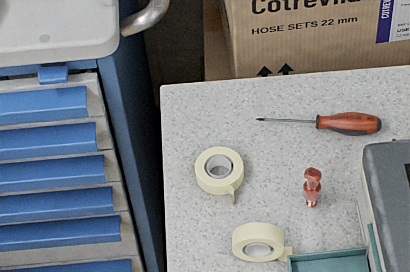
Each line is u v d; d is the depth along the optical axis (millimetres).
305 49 1426
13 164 1434
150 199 1724
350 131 1189
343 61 1459
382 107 1225
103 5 1260
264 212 1151
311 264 1094
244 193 1167
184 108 1242
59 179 1418
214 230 1141
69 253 1663
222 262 1117
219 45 1608
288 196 1161
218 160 1181
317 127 1197
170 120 1232
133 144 1477
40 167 1428
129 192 1556
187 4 1959
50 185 1429
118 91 1348
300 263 1095
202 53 2083
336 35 1409
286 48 1420
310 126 1215
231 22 1398
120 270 1681
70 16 1252
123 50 1455
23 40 1234
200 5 1963
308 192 1118
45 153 1363
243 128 1219
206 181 1156
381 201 998
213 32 1624
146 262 1745
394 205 994
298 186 1168
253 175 1180
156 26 2007
